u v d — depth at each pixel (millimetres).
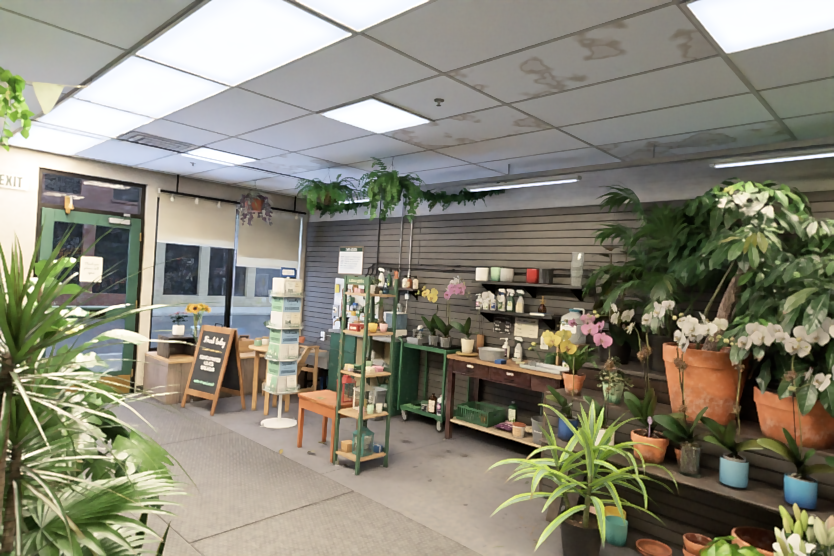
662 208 4086
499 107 3489
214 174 6604
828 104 3152
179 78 3302
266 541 3174
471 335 5974
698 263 3770
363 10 2321
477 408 5789
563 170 4656
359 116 3832
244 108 3847
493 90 3193
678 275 3673
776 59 2602
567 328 4909
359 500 3821
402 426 5818
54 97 3305
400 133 4241
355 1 2250
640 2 2154
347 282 4497
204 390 5953
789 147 3536
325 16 2387
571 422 3705
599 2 2169
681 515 3410
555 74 2906
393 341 4529
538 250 5424
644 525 3564
